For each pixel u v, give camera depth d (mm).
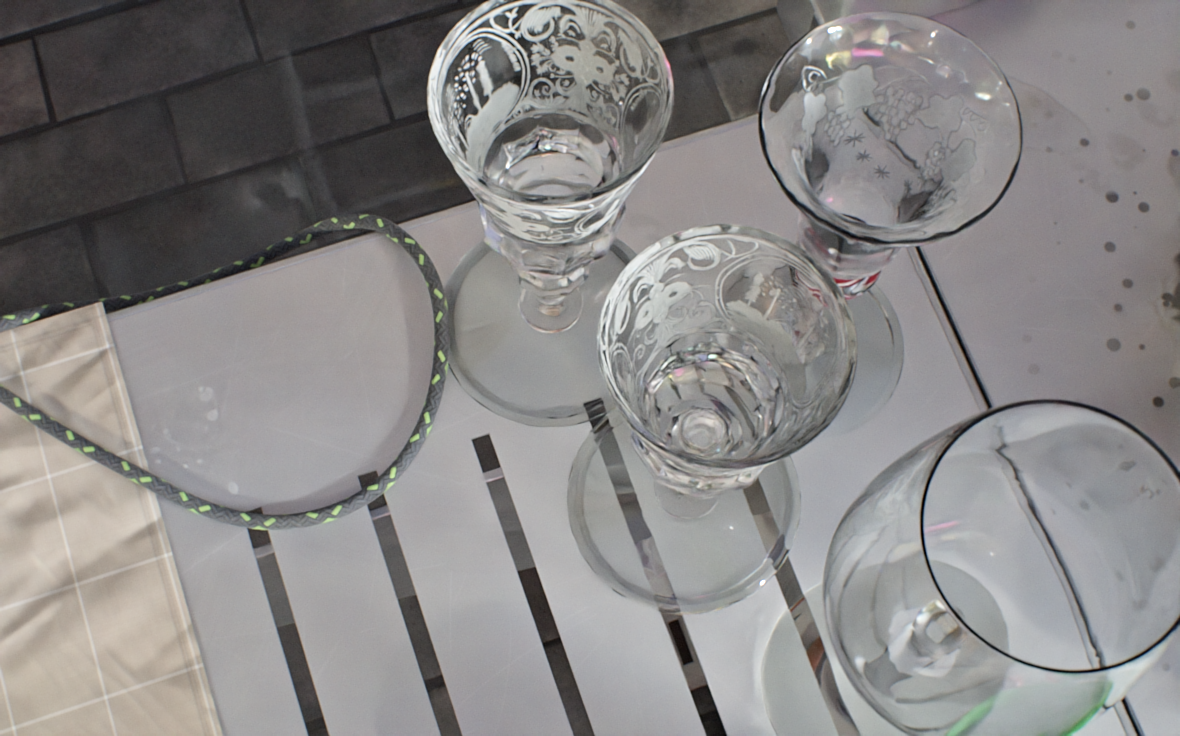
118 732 537
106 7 1603
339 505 558
